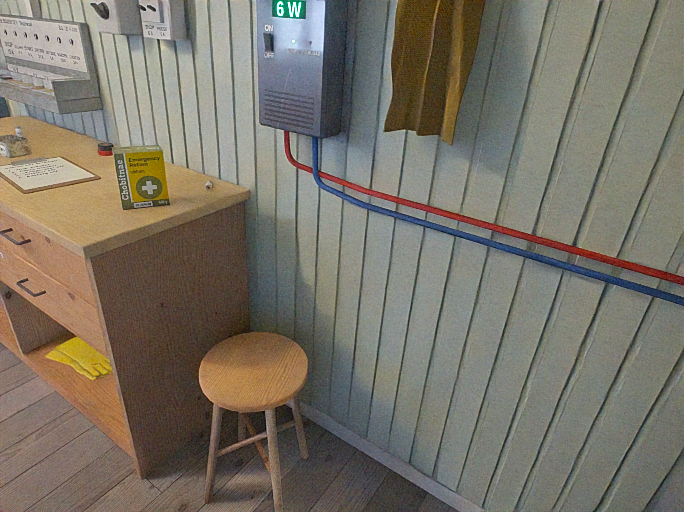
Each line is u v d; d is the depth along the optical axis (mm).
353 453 1600
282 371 1243
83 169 1498
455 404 1298
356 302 1366
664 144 801
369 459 1582
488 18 882
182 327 1394
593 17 787
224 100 1375
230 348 1315
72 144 1765
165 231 1225
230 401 1136
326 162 1238
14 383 1791
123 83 1636
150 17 1315
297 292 1516
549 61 849
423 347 1280
